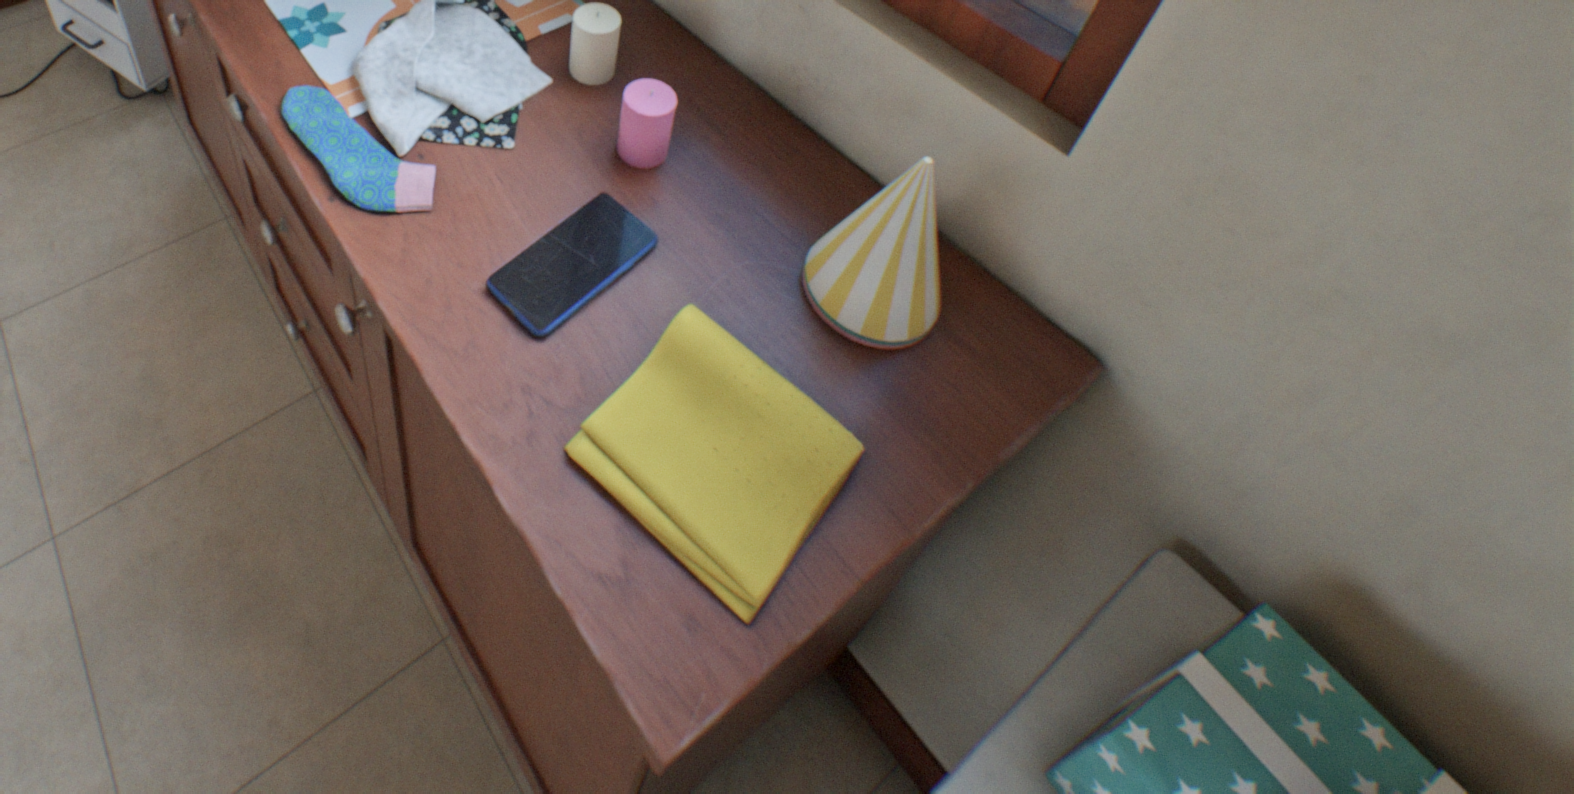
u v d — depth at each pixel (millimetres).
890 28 815
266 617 1339
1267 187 584
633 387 702
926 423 691
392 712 1250
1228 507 684
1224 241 619
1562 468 505
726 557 610
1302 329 596
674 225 834
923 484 657
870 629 1165
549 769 985
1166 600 688
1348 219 552
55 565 1393
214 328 1702
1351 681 650
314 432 1550
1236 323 632
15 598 1359
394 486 1176
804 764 1205
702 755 881
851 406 702
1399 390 560
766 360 731
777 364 728
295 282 1307
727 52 1007
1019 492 861
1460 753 604
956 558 973
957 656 1030
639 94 858
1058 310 753
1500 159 483
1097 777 563
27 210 1916
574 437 681
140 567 1391
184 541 1419
